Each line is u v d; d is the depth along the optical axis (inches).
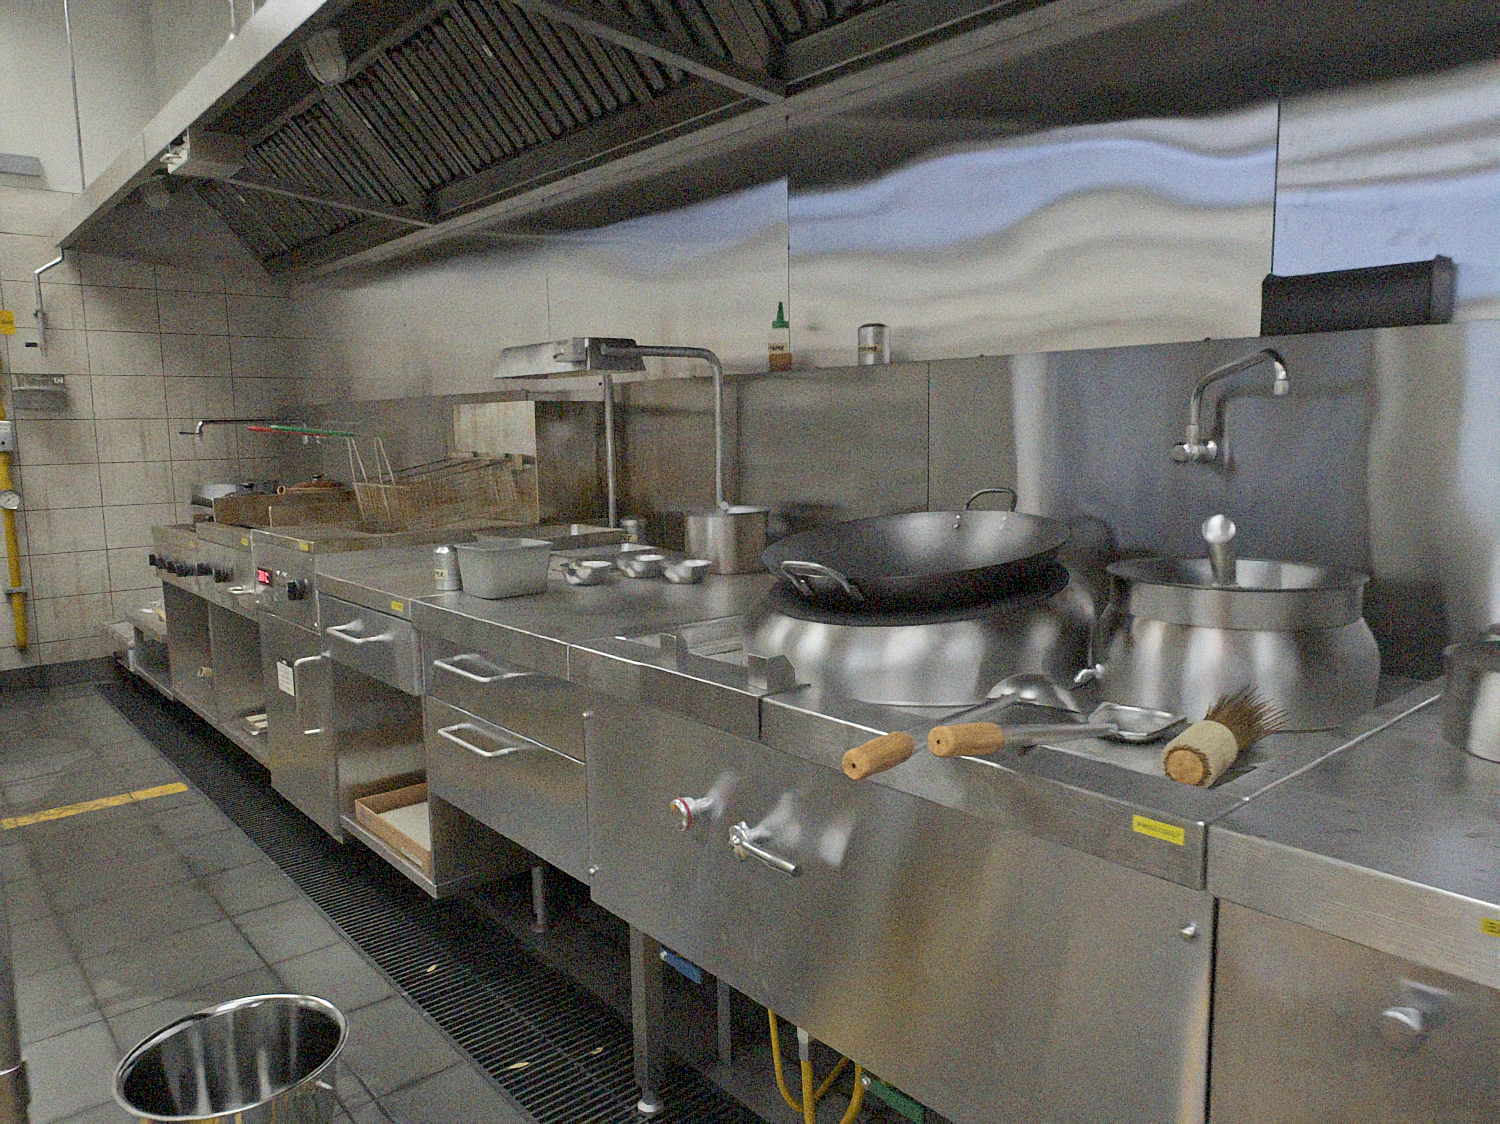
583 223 126.26
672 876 58.69
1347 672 49.20
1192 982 35.52
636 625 68.76
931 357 88.24
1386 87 61.05
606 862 64.05
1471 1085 29.41
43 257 182.21
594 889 65.51
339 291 188.19
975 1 76.95
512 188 131.63
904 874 45.17
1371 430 59.20
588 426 115.42
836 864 48.37
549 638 65.20
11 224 178.90
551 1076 73.11
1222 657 49.44
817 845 49.25
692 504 107.68
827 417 91.73
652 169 114.99
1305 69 64.23
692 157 109.58
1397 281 58.10
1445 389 56.30
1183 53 69.79
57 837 117.07
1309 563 57.69
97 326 188.27
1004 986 41.59
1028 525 67.40
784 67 91.82
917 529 72.24
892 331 91.19
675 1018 79.33
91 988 85.03
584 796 65.35
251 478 192.19
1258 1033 33.93
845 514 91.22
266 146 162.85
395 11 107.25
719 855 55.14
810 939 50.26
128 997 83.58
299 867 108.40
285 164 164.66
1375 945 30.19
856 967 48.02
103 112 186.10
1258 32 66.11
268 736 114.54
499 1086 71.50
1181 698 50.58
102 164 186.67
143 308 192.70
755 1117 67.86
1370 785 36.94
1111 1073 38.24
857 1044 48.51
